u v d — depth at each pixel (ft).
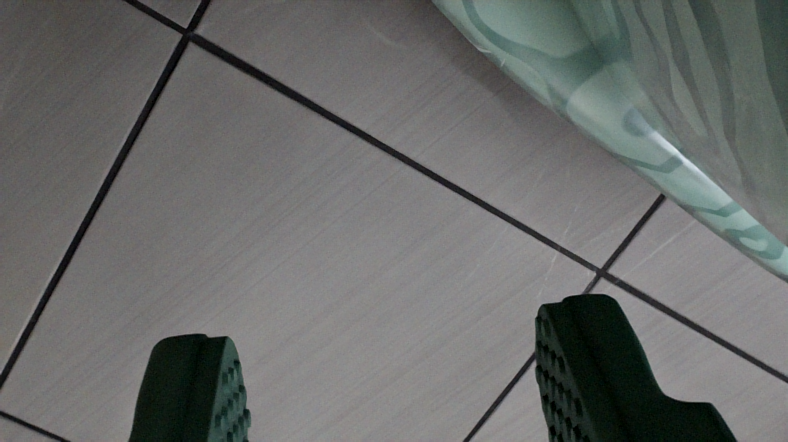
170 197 2.018
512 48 1.052
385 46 1.900
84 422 2.259
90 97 1.915
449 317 2.182
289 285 2.125
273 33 1.878
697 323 2.225
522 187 2.049
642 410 0.321
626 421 0.317
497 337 2.212
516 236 2.099
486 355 2.232
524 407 2.305
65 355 2.176
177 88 1.916
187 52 1.885
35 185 1.991
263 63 1.903
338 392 2.257
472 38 1.094
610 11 0.845
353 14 1.869
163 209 2.030
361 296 2.146
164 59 1.889
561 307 0.392
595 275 2.160
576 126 1.150
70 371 2.195
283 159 1.994
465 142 1.998
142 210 2.028
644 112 1.007
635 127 1.096
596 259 2.135
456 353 2.225
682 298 2.192
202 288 2.117
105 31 1.859
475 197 2.061
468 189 2.045
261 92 1.928
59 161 1.971
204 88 1.919
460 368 2.244
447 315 2.179
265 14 1.861
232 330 2.168
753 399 2.329
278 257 2.093
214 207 2.033
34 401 2.226
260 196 2.028
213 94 1.925
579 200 2.069
